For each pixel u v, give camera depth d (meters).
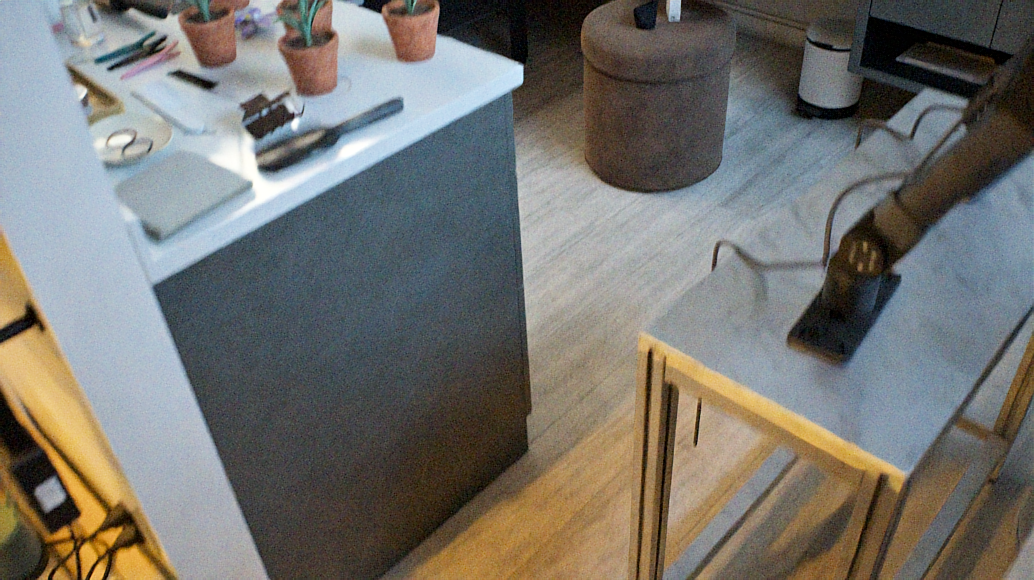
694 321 1.089
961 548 1.674
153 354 1.109
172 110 1.335
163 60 1.485
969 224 1.210
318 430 1.395
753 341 1.057
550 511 1.795
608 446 1.917
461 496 1.791
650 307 2.255
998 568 1.636
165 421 1.165
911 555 1.513
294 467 1.389
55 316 0.990
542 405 2.018
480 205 1.464
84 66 1.494
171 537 1.256
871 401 0.974
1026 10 2.209
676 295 2.285
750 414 1.012
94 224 0.981
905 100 3.000
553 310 2.266
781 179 2.668
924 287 1.114
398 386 1.498
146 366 1.109
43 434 1.641
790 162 2.738
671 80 2.394
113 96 1.349
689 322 1.088
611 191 2.665
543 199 2.651
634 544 1.333
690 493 1.810
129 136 1.285
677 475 1.847
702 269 2.361
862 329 1.048
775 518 1.752
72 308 1.002
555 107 3.080
